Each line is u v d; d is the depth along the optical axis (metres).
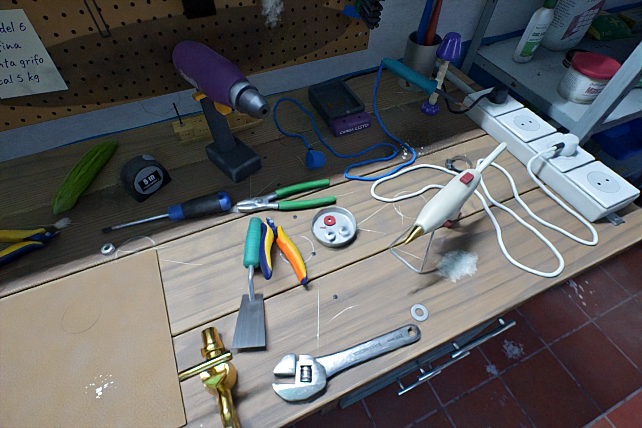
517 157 0.654
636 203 1.688
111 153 0.641
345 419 1.117
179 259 0.516
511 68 0.865
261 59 0.691
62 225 0.553
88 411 0.388
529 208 0.583
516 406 1.144
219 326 0.453
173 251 0.525
